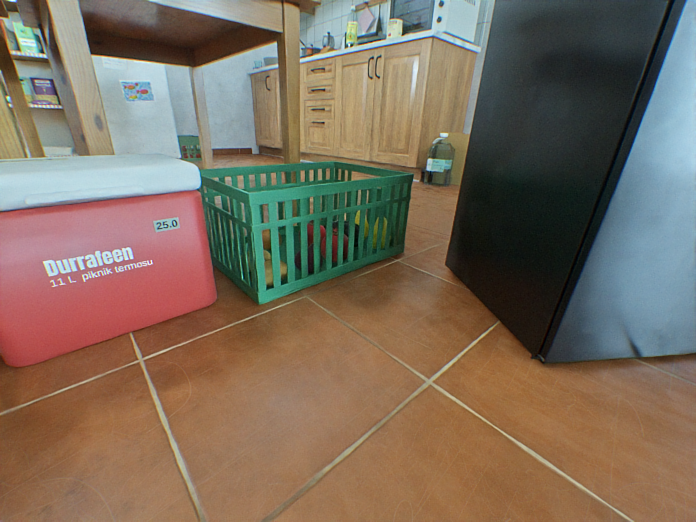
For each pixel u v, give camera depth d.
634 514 0.307
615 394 0.453
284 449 0.363
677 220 0.406
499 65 0.591
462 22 1.934
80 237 0.455
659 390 0.462
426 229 1.173
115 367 0.473
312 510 0.305
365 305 0.662
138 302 0.541
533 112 0.505
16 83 1.233
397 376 0.476
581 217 0.419
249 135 3.700
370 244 0.830
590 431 0.395
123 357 0.494
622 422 0.409
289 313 0.625
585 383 0.473
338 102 2.521
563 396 0.448
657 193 0.385
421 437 0.383
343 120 2.534
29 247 0.420
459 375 0.482
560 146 0.452
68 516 0.291
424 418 0.408
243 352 0.515
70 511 0.295
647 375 0.491
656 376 0.489
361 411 0.415
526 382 0.472
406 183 0.873
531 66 0.506
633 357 0.515
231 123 3.516
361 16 2.746
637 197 0.385
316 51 3.109
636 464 0.356
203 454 0.354
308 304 0.659
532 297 0.516
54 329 0.471
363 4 2.726
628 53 0.351
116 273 0.503
